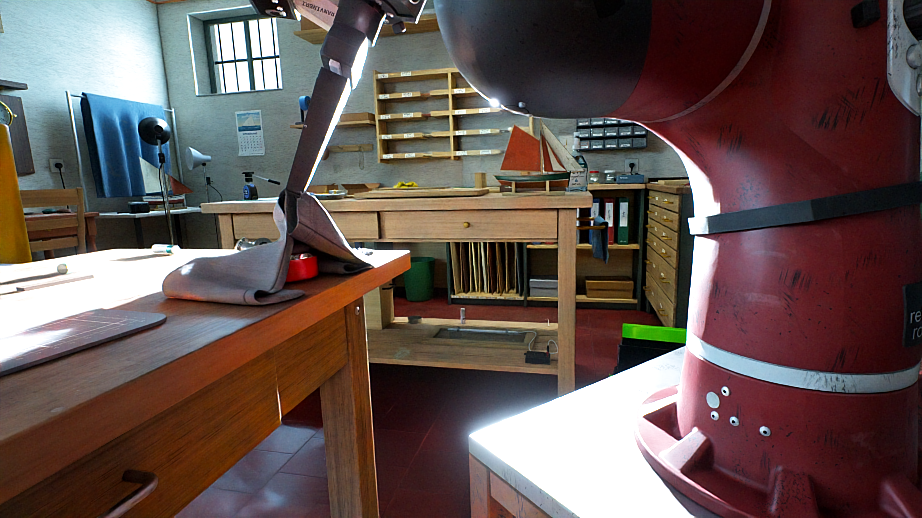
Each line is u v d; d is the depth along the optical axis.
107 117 3.222
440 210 1.653
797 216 0.273
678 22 0.227
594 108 0.257
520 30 0.208
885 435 0.276
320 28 3.237
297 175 0.506
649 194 2.822
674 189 2.071
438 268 3.606
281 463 1.492
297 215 0.509
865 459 0.276
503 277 3.381
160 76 3.823
